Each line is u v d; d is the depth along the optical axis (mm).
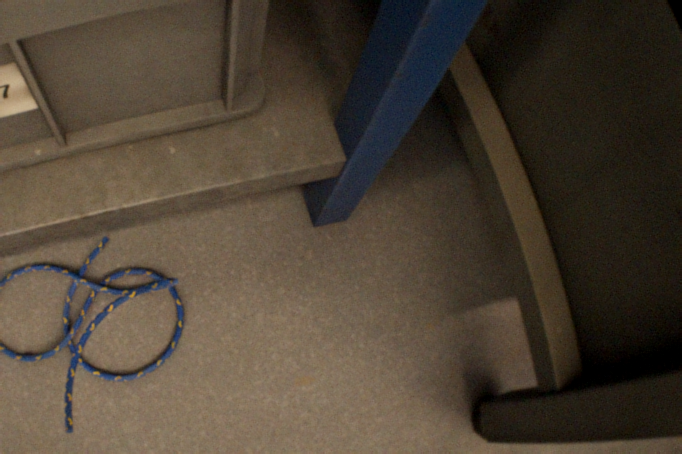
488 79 387
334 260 506
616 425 239
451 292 491
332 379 477
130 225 524
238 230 518
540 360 340
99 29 280
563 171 320
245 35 312
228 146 388
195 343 492
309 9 419
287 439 465
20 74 300
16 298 511
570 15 258
